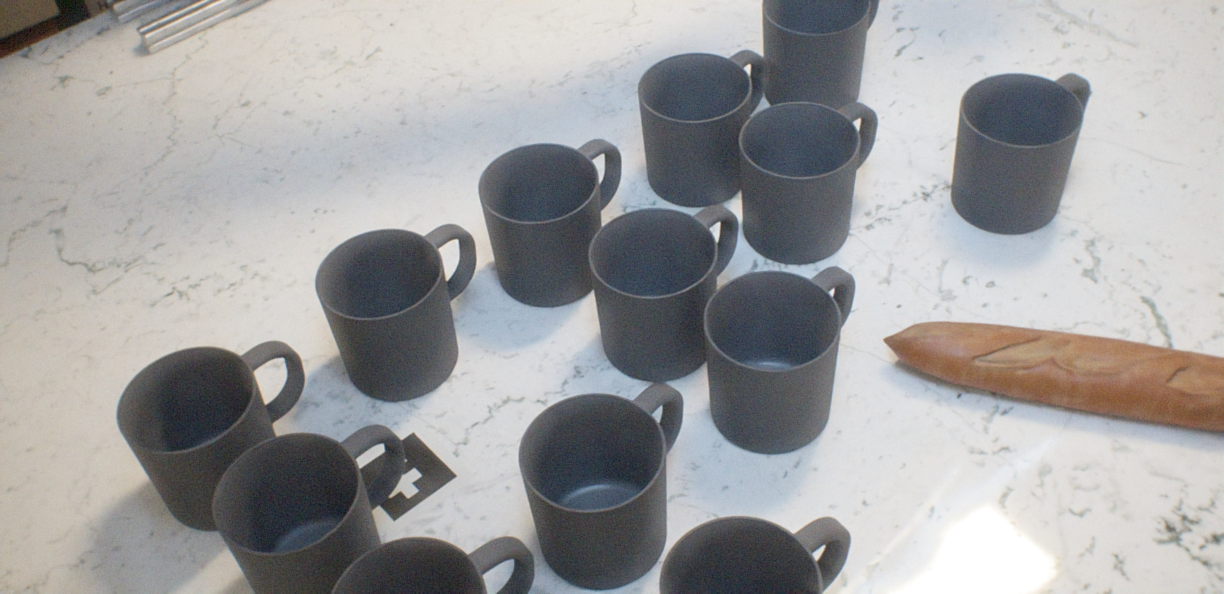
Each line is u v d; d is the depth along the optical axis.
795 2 1.065
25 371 0.933
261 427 0.801
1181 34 1.102
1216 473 0.801
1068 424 0.834
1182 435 0.822
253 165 1.073
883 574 0.770
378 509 0.828
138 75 1.173
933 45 1.117
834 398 0.863
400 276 0.908
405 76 1.142
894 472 0.819
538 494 0.723
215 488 0.793
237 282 0.980
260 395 0.803
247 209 1.036
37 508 0.849
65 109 1.146
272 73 1.160
